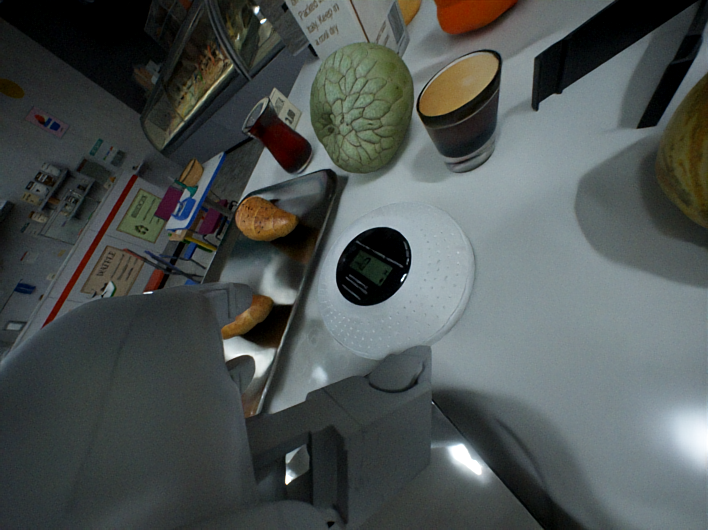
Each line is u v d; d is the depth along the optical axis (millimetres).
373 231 169
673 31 134
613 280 112
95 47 4363
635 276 108
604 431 97
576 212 131
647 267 107
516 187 155
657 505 84
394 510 113
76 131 4307
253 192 386
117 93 4650
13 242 3928
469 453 104
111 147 4653
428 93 154
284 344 231
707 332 91
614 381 101
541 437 107
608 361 104
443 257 135
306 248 266
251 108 3100
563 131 150
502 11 203
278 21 443
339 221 254
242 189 3242
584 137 142
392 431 59
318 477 53
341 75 175
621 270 112
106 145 4611
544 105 164
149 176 5175
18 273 4002
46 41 3945
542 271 130
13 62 3731
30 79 3869
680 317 96
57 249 4299
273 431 52
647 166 120
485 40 221
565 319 117
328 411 59
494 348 130
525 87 178
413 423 64
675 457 85
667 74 104
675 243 104
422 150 219
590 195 130
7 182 3817
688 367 91
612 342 105
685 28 131
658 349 97
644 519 85
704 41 124
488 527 93
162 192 3619
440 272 133
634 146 126
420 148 221
